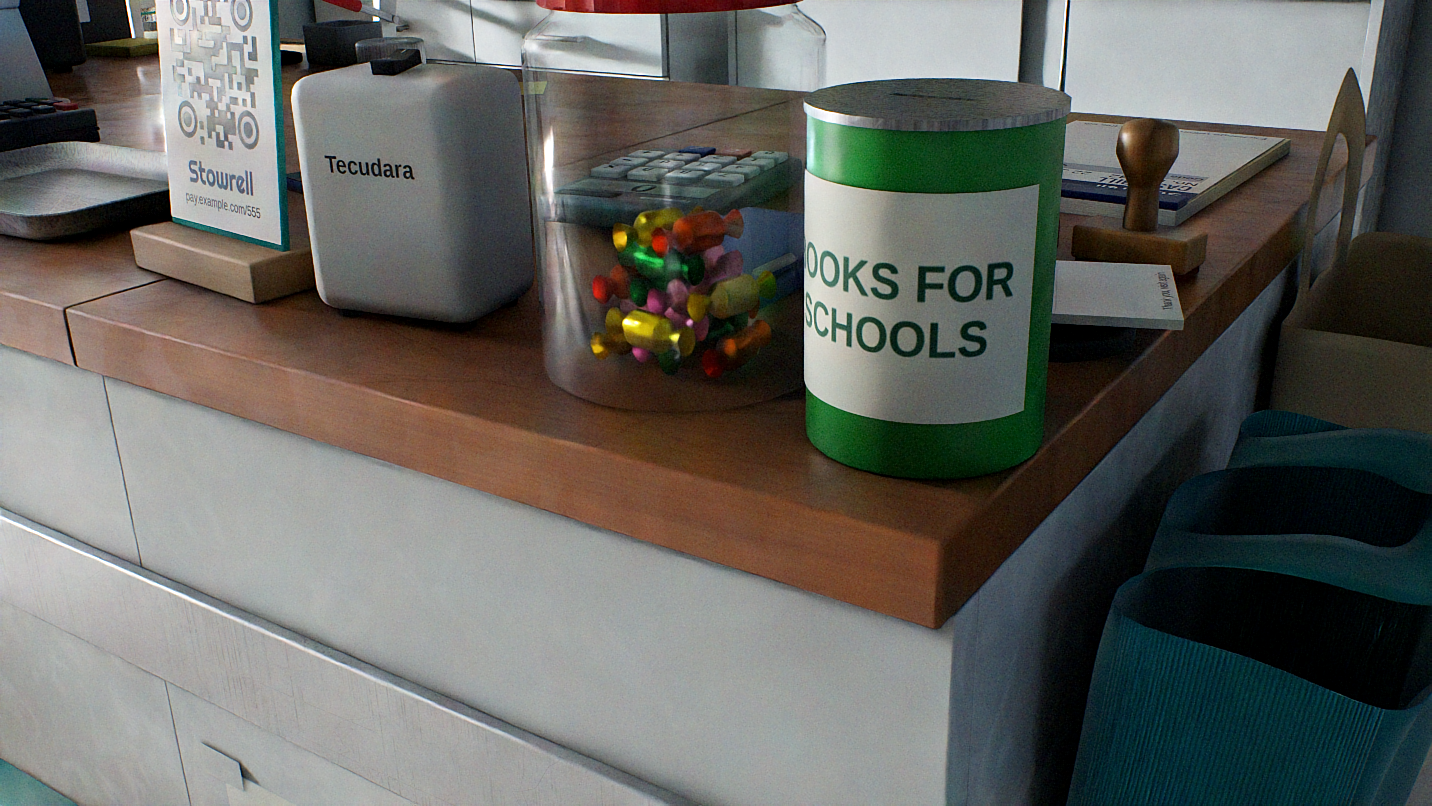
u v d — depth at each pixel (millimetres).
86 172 888
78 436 670
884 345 406
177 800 738
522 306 600
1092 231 626
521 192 579
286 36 3196
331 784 639
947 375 405
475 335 564
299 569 595
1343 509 617
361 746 598
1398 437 547
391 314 577
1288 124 2189
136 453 643
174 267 650
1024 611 458
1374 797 441
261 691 632
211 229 657
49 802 838
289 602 609
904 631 415
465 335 564
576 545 487
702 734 481
